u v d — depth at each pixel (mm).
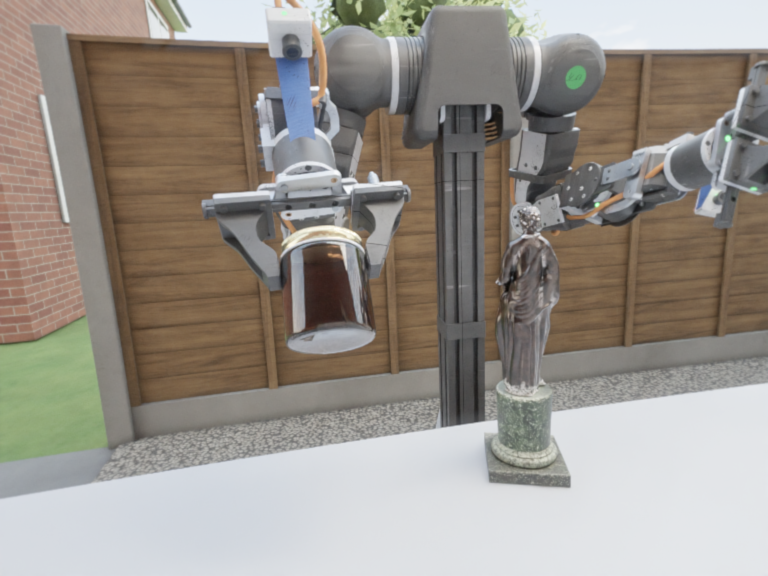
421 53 599
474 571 321
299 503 402
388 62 590
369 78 586
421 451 475
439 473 436
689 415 531
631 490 402
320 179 375
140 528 383
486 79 601
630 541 344
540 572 319
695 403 560
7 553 366
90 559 353
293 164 374
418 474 436
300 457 475
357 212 384
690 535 349
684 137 533
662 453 456
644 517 369
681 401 567
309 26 372
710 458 446
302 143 387
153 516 397
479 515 377
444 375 727
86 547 366
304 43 386
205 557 347
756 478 415
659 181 554
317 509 393
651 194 573
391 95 610
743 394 581
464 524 367
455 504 391
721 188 471
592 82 634
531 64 617
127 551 358
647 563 324
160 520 391
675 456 451
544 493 401
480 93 603
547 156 693
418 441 495
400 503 395
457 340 704
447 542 349
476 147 644
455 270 683
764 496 391
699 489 401
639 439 483
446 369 711
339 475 440
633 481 414
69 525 393
